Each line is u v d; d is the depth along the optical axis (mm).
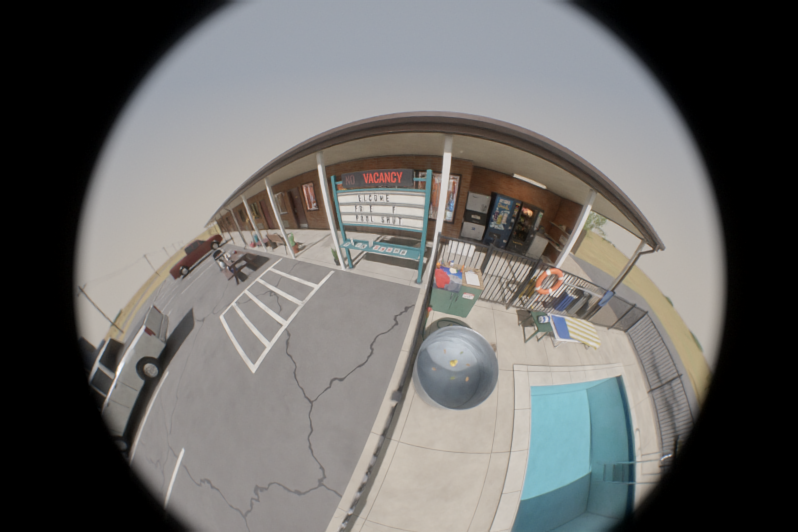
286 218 5758
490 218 3773
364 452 872
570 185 1047
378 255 3769
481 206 3787
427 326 2208
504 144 914
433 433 1059
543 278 1610
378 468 730
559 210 2880
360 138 1313
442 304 2189
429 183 1660
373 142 1576
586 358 1173
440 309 2285
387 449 921
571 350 1433
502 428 940
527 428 811
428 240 4474
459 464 712
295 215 5517
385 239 4500
